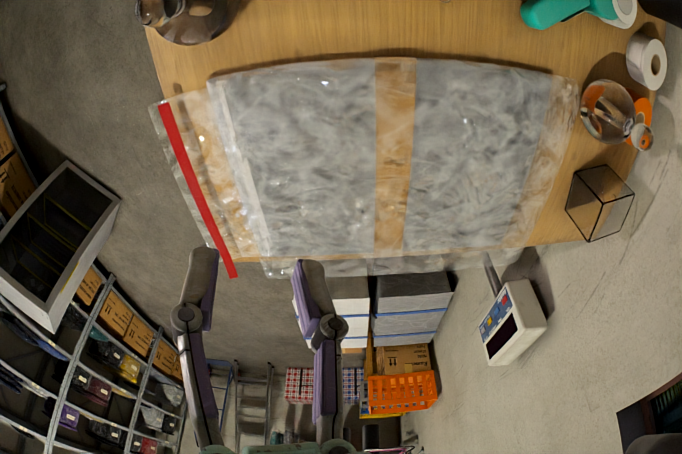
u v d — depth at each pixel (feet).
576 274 1.526
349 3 0.680
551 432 1.406
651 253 0.814
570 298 1.573
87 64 2.973
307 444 0.200
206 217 1.182
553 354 1.682
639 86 0.628
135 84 3.330
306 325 0.369
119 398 6.997
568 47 0.645
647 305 0.802
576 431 1.118
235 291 6.741
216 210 1.246
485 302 3.146
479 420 2.831
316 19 0.719
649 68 0.481
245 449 0.181
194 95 0.884
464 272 3.895
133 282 6.911
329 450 0.212
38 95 3.127
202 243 5.600
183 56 0.783
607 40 0.563
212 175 1.118
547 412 1.555
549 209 1.161
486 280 3.146
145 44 2.938
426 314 4.438
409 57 0.759
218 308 7.404
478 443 2.688
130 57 3.034
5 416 2.167
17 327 3.229
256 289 6.621
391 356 5.246
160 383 8.981
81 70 3.018
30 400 3.443
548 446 1.370
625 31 0.497
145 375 7.291
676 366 0.459
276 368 10.598
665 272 0.692
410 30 0.724
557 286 1.755
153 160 4.255
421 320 4.588
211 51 0.780
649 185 0.818
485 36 0.699
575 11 0.480
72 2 2.193
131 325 7.268
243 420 9.703
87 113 3.552
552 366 1.661
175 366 9.190
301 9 0.697
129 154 4.157
